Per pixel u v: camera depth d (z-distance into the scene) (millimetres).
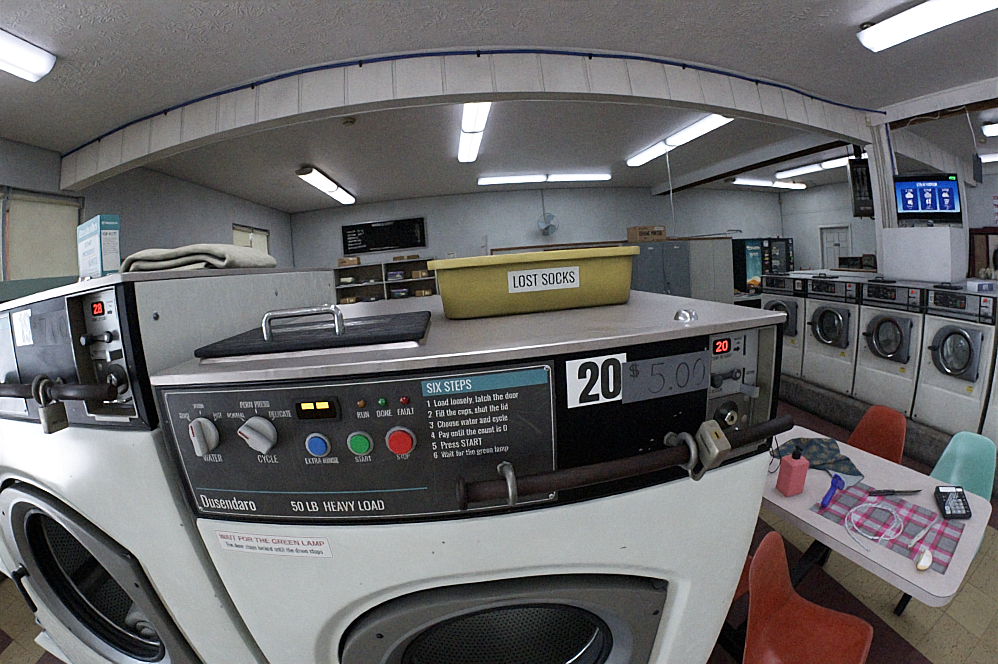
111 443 378
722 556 472
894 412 1148
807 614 721
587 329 468
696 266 4812
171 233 3706
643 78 2267
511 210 7990
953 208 1679
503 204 7963
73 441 371
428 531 423
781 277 3373
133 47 1263
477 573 441
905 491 736
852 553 654
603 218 8158
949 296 1449
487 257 613
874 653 613
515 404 414
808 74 2067
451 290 633
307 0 1433
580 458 430
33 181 1645
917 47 1114
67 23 810
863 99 2184
